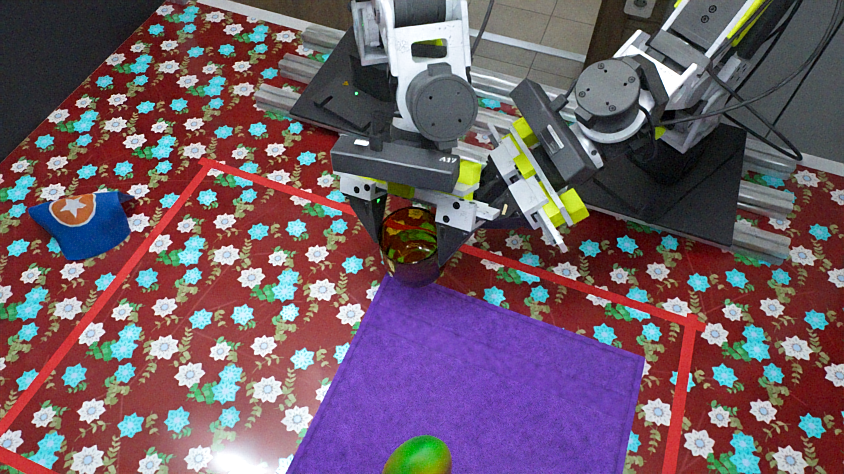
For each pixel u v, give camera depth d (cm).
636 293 85.3
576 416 75.3
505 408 75.8
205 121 103.4
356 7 87.8
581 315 83.4
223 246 89.5
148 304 84.2
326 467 71.9
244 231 90.9
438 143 58.7
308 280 86.3
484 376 78.1
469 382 77.7
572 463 72.2
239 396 77.0
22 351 80.4
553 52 241.7
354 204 74.0
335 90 100.9
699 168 91.8
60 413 75.8
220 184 95.9
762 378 78.5
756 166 96.5
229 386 77.8
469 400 76.4
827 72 141.8
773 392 77.5
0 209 93.1
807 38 137.4
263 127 102.6
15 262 87.9
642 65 64.0
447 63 57.2
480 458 72.5
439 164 60.0
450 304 83.8
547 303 84.4
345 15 223.3
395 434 74.0
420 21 62.5
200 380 78.2
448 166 59.8
